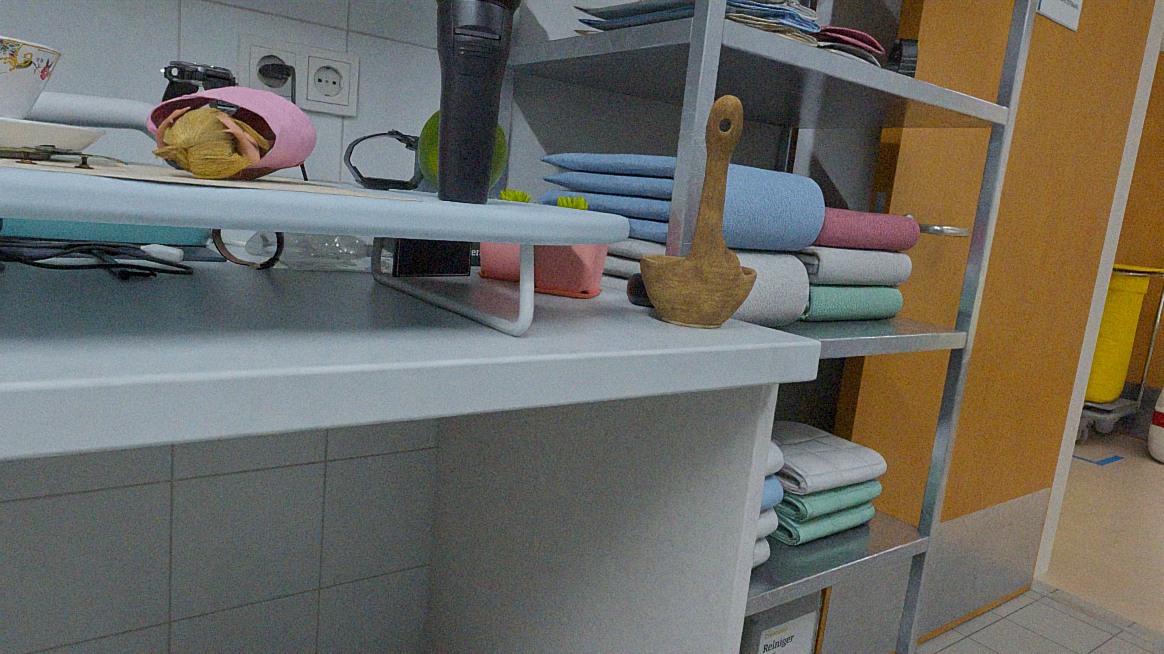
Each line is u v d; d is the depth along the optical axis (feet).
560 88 4.098
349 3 3.354
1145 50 6.985
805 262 3.904
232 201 1.298
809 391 5.932
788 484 4.102
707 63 2.707
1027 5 3.923
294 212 1.360
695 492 2.542
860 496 4.269
